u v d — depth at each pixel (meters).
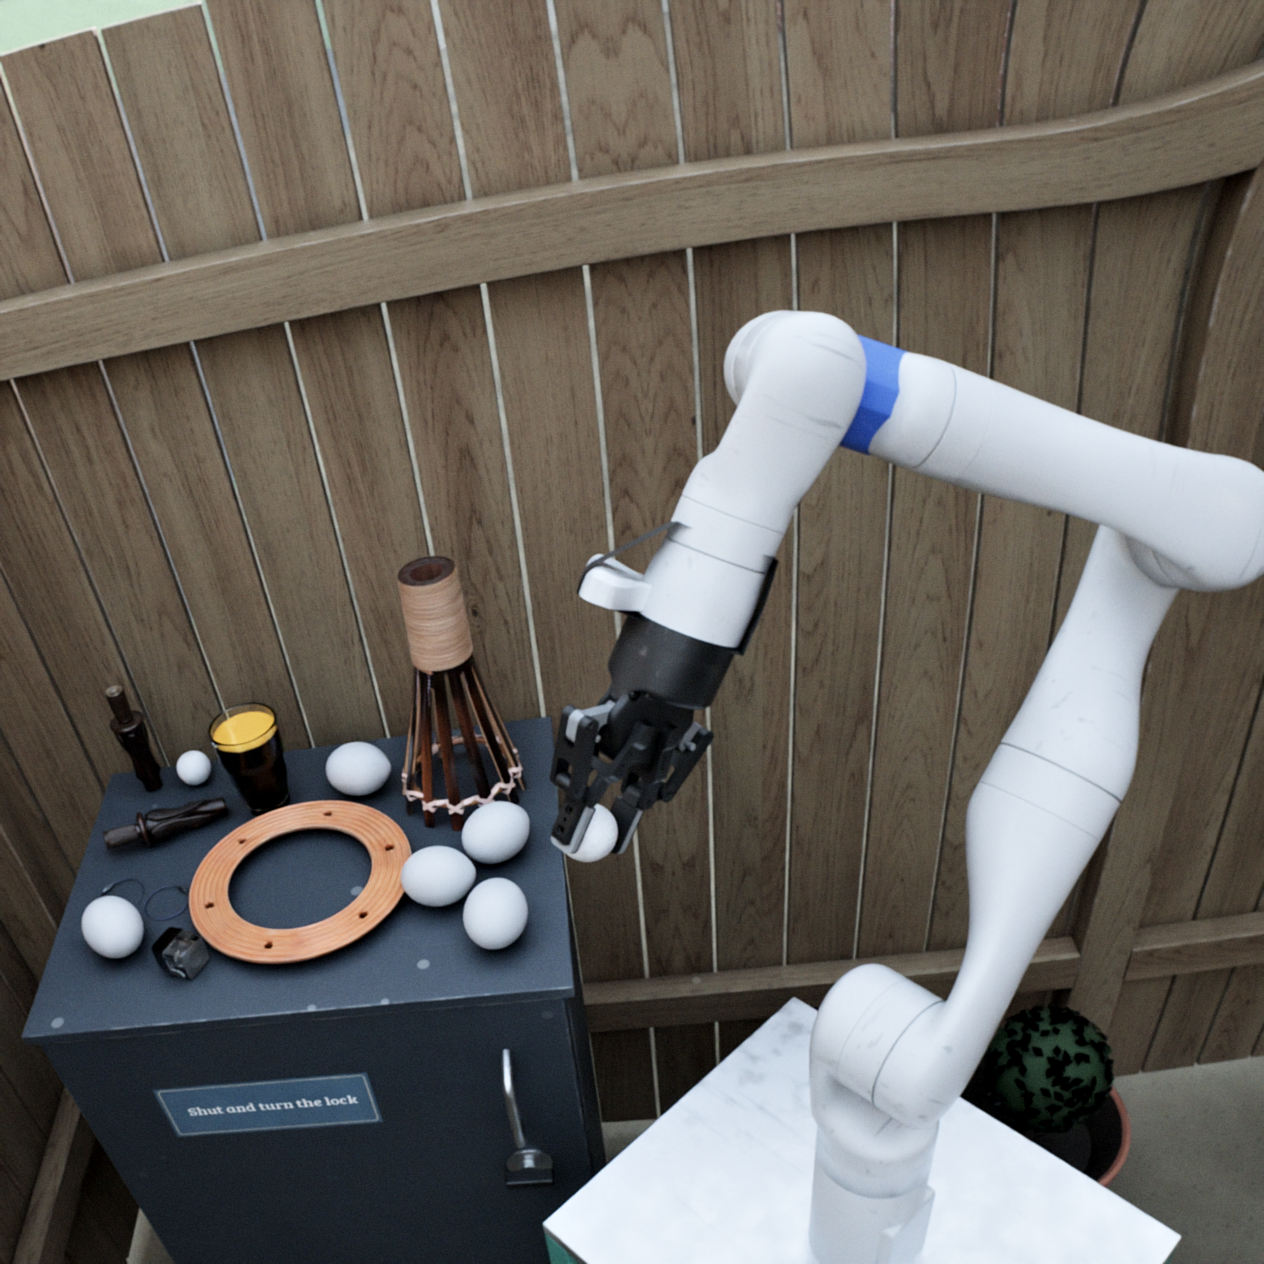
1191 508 0.726
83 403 1.326
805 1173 1.136
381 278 1.175
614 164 1.126
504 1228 1.476
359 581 1.453
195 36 1.070
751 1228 1.107
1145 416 1.237
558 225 1.130
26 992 1.901
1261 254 1.079
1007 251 1.140
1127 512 0.732
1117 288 1.149
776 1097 1.202
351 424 1.323
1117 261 1.131
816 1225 1.042
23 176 1.165
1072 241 1.124
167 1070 1.303
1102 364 1.205
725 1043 1.991
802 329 0.690
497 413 1.304
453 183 1.150
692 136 1.102
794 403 0.704
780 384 0.700
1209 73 1.025
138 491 1.393
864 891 1.741
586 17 1.037
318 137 1.129
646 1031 1.983
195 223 1.191
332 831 1.412
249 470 1.367
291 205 1.174
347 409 1.312
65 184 1.170
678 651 0.777
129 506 1.406
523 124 1.108
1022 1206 1.060
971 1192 1.082
